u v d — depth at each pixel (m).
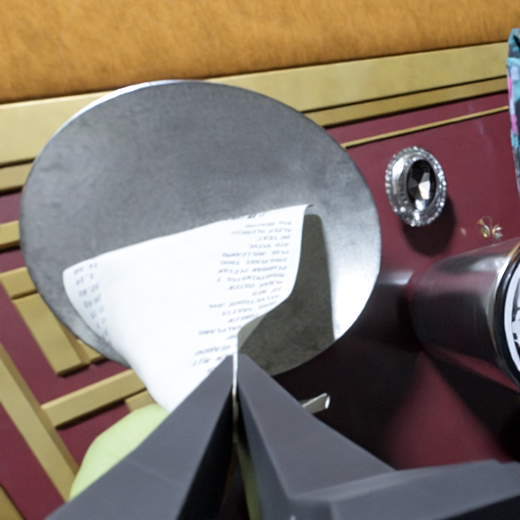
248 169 0.184
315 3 0.378
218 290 0.146
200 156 0.174
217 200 0.180
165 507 0.056
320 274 0.197
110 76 0.308
